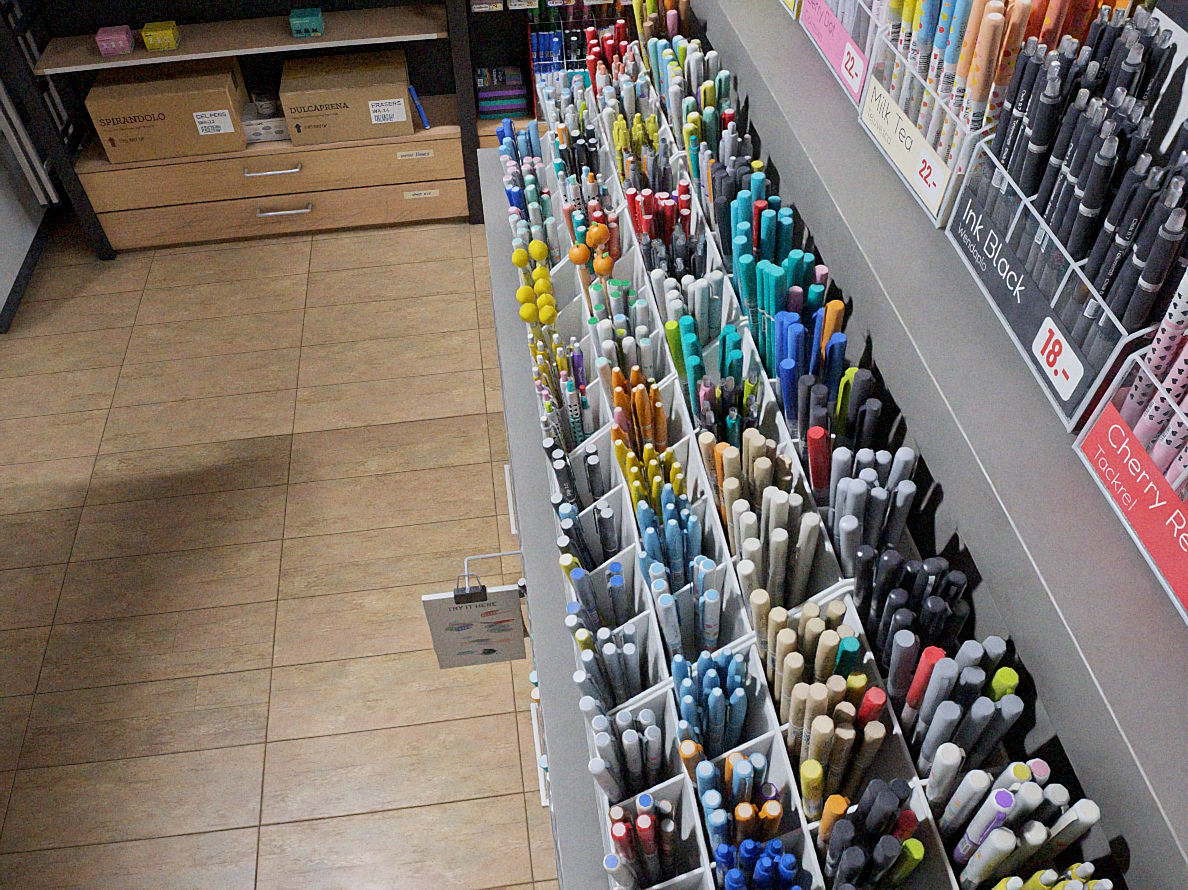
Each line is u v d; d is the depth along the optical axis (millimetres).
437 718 1800
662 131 910
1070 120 467
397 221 2835
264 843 1637
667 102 896
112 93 2415
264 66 2621
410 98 2662
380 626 1937
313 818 1668
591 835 683
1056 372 499
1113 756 386
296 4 2498
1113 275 454
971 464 488
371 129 2585
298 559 2050
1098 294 459
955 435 502
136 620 1943
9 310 2583
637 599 725
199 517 2127
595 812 694
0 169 2560
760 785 507
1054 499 463
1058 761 480
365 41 2393
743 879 471
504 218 1203
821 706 457
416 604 1972
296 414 2345
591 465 748
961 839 442
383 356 2486
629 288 806
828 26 760
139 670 1865
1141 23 487
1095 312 475
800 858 517
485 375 2436
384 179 2713
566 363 827
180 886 1584
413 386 2410
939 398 516
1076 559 438
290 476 2209
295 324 2575
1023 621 451
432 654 1893
